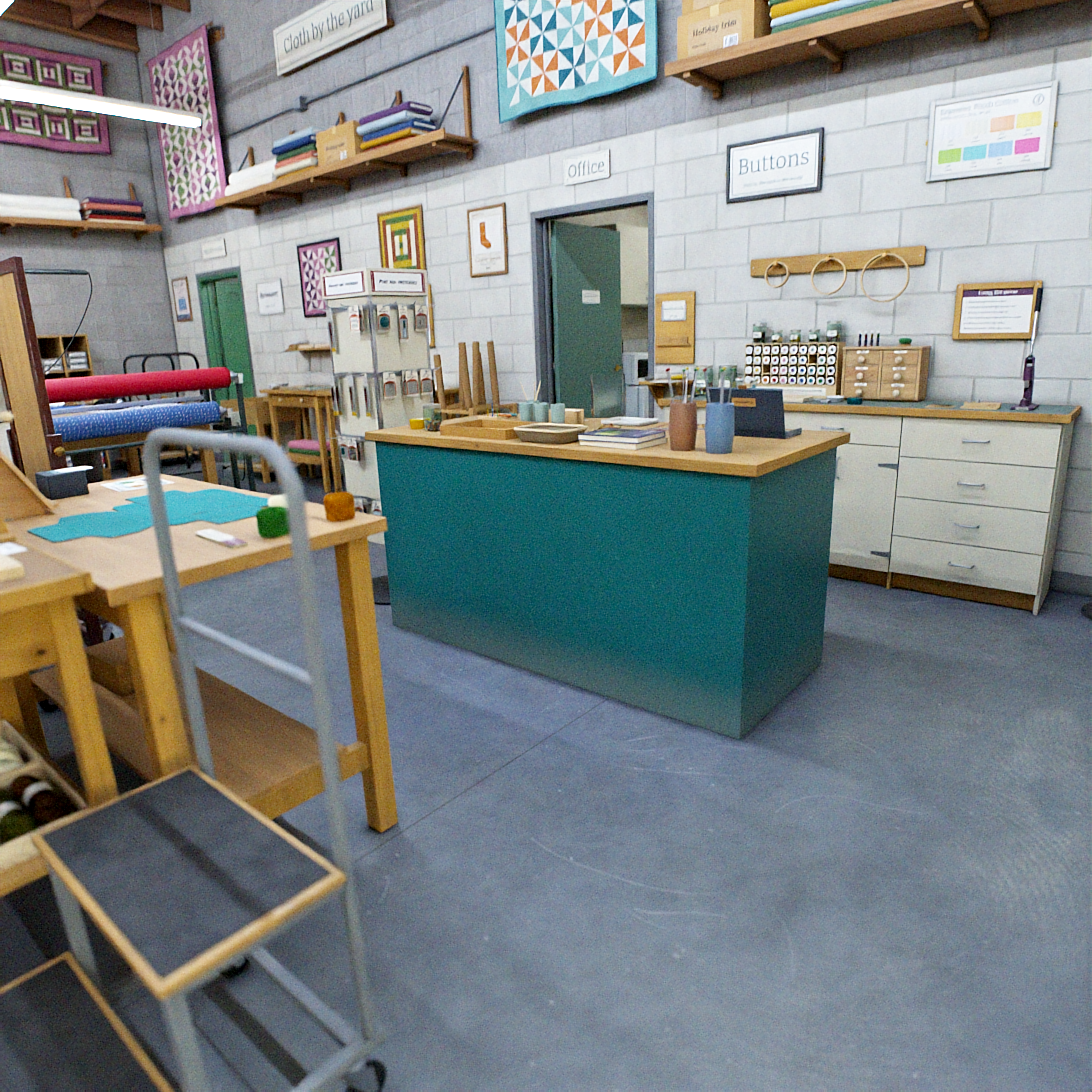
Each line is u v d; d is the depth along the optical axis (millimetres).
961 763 2211
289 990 1345
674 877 1800
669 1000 1460
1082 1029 1338
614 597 2594
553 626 2816
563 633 2791
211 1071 1334
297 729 1985
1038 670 2777
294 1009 1465
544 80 4619
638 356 6142
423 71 5378
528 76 4685
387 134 5338
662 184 4407
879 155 3632
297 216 6724
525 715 2611
